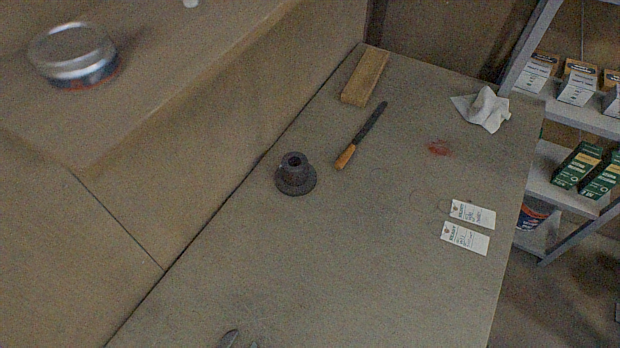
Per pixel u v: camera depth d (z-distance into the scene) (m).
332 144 1.135
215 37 0.438
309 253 0.914
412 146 1.132
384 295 0.851
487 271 0.888
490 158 1.105
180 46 0.426
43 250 0.562
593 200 1.492
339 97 1.268
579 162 1.401
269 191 1.027
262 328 0.805
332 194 1.022
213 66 0.413
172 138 0.720
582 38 1.321
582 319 1.690
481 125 1.189
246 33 0.444
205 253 0.912
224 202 1.021
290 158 0.996
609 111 1.204
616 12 1.230
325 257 0.908
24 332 0.593
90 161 0.321
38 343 0.629
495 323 1.677
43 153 0.341
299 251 0.917
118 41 0.431
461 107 1.237
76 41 0.365
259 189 1.031
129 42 0.430
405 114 1.218
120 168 0.632
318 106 1.240
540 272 1.826
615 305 1.729
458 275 0.882
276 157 1.102
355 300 0.844
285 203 1.003
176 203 0.820
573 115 1.220
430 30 1.597
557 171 1.519
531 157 1.108
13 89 0.378
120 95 0.374
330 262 0.900
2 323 0.550
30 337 0.608
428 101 1.258
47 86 0.381
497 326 1.669
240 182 1.059
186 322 0.812
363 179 1.054
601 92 1.291
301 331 0.802
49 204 0.539
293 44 1.006
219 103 0.811
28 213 0.515
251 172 1.067
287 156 0.995
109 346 0.782
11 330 0.570
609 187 1.415
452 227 0.959
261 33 0.471
